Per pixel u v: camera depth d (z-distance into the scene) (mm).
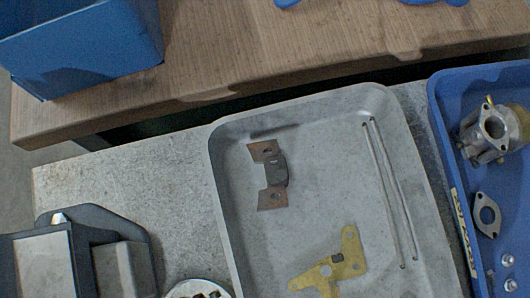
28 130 381
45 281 229
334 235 342
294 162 361
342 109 363
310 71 399
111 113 384
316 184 355
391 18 406
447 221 343
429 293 323
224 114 590
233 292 325
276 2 398
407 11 409
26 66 314
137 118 411
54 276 230
